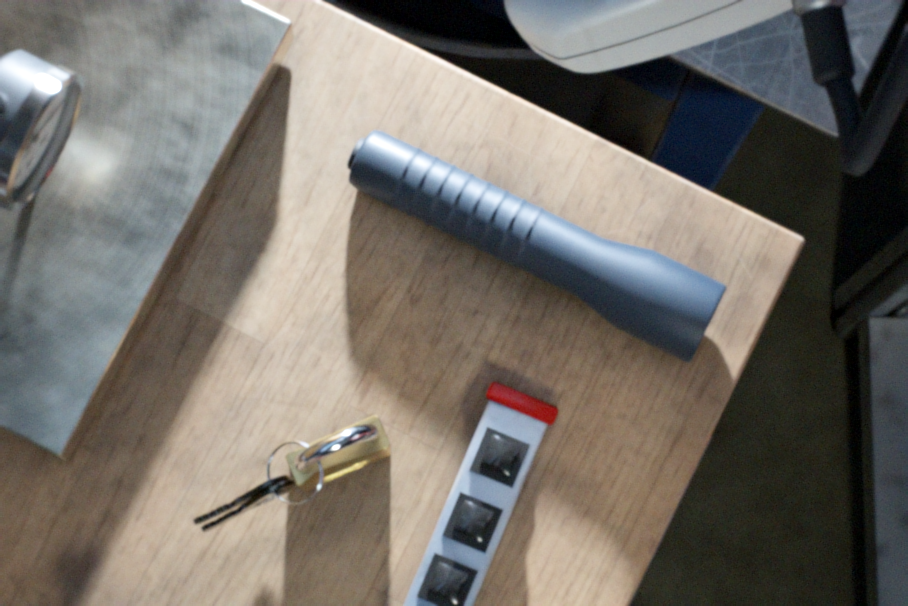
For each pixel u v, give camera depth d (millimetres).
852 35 924
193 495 889
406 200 888
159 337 899
